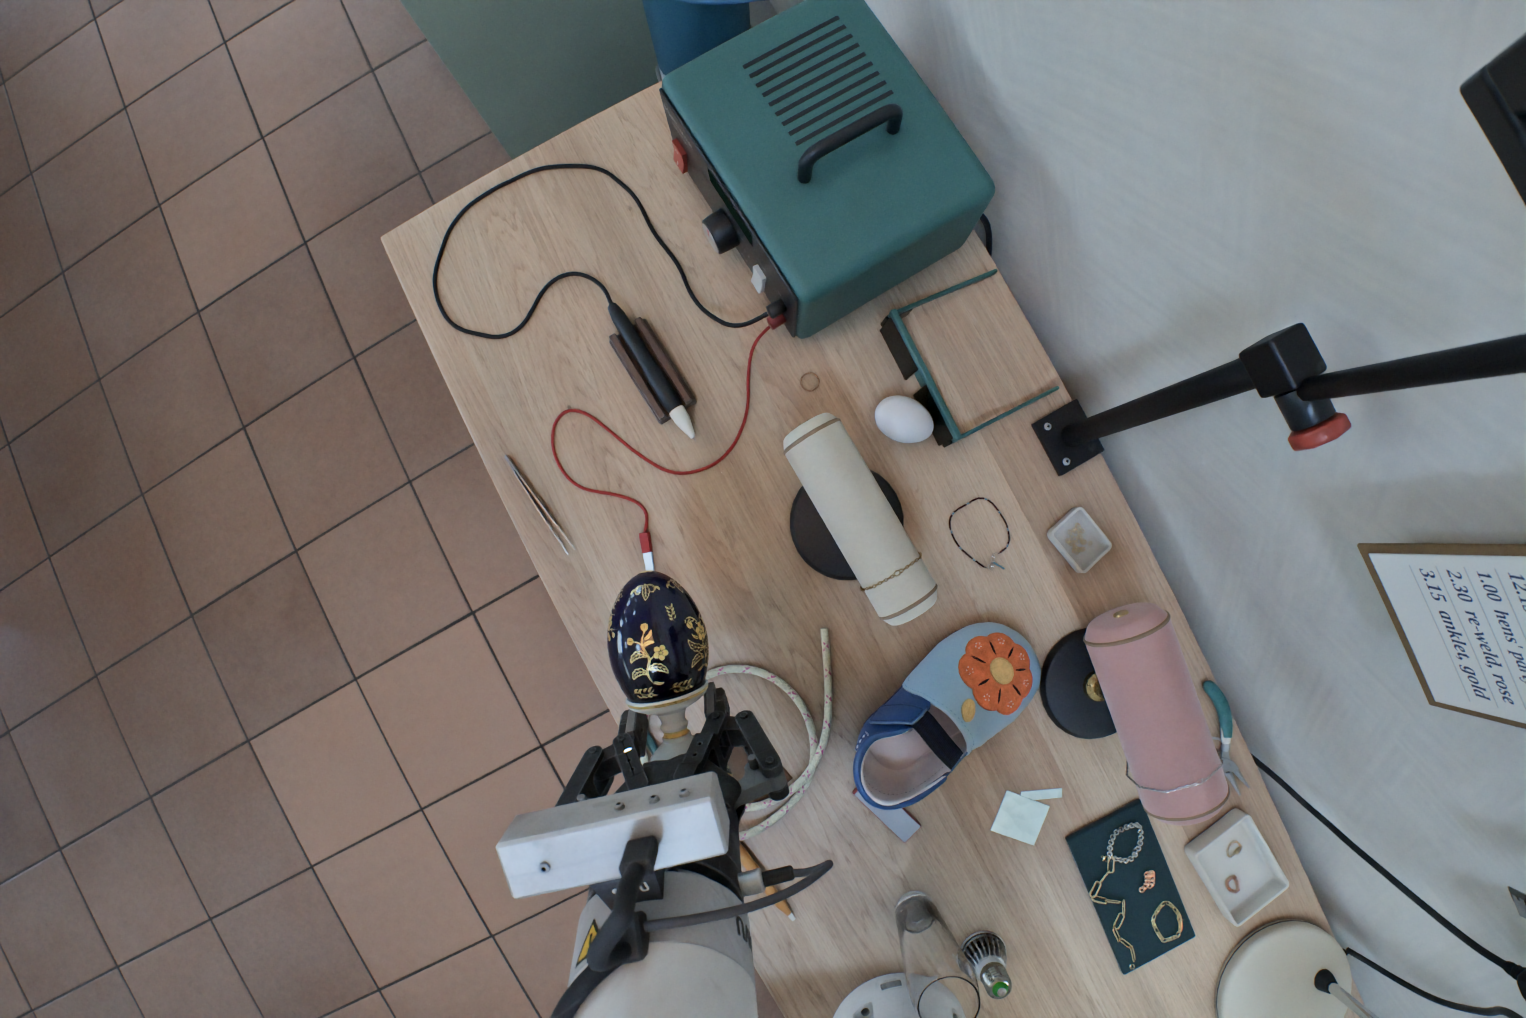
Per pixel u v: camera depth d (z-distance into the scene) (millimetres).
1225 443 511
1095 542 644
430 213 663
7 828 1369
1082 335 633
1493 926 440
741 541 647
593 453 651
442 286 659
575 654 1395
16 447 1414
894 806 574
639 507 649
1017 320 658
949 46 580
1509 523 312
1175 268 468
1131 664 493
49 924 1358
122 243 1439
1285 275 380
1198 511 591
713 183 564
